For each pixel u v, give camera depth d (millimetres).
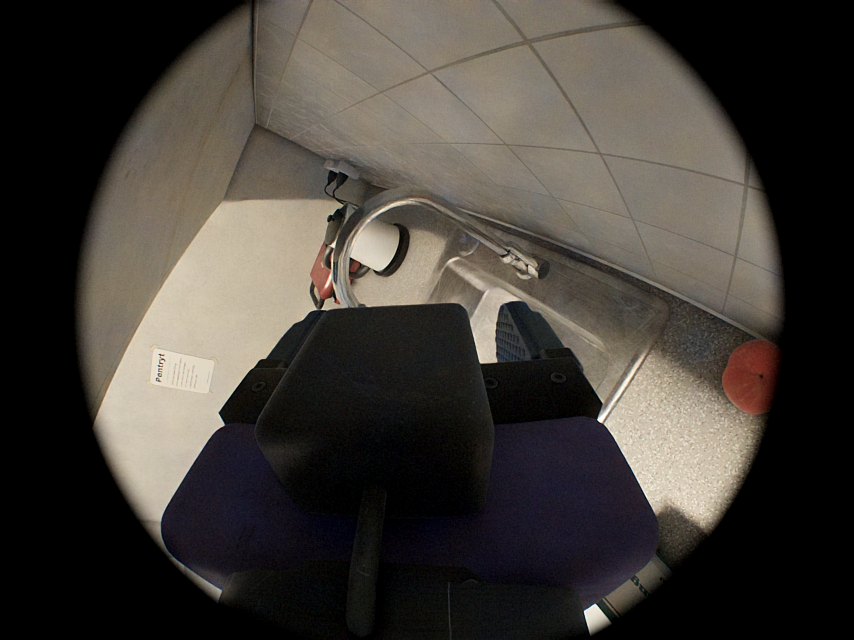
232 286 1158
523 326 107
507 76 155
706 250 198
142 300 229
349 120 420
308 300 1381
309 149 1041
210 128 270
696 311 327
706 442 279
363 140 517
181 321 1085
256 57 277
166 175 184
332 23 166
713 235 172
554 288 507
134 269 179
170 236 282
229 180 917
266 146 995
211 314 1152
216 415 1352
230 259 1108
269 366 89
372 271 1035
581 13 84
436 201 384
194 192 340
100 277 116
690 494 273
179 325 1086
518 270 532
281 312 1332
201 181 362
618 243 330
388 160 598
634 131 137
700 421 292
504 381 71
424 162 474
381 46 179
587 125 159
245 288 1193
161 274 293
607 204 251
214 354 1228
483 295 850
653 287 380
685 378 321
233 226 1060
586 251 459
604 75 111
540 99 161
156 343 1052
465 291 815
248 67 298
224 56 179
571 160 215
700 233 183
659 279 350
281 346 102
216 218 1010
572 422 57
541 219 438
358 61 216
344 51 205
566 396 64
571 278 486
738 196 119
